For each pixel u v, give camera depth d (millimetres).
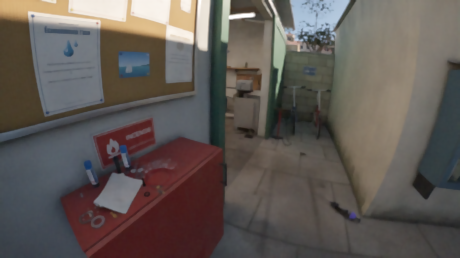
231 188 1595
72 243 265
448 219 642
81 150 332
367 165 1278
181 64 697
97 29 306
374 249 723
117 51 392
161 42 557
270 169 1978
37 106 201
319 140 2966
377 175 1036
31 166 194
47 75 212
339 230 984
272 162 2151
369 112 1432
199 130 962
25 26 144
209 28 858
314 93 4047
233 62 4698
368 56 1482
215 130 1081
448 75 535
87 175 349
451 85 515
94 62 328
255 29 4137
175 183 446
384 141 1036
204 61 887
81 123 329
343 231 965
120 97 441
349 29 2189
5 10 105
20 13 128
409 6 615
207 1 771
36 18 157
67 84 266
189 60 744
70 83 274
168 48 599
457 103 472
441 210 676
